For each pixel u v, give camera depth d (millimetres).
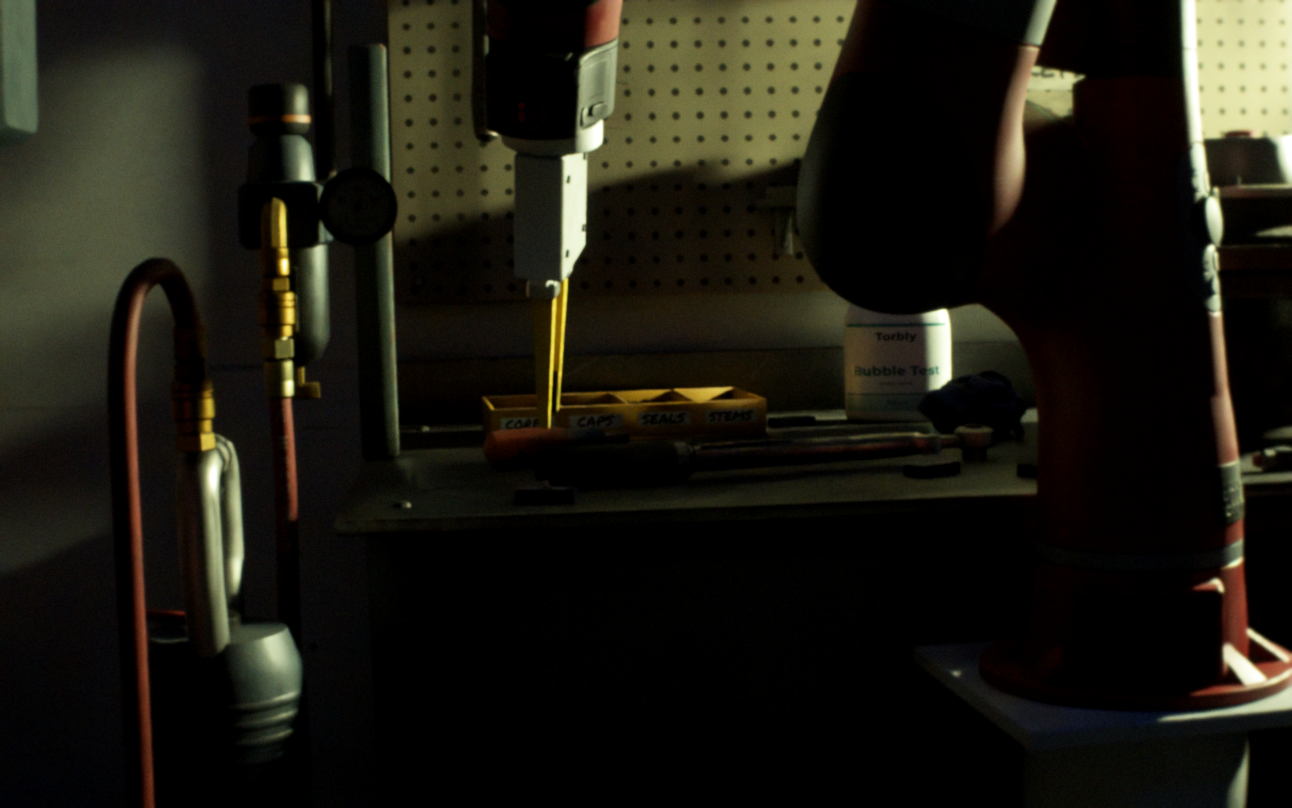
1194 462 1097
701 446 1397
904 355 1771
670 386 1897
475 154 1870
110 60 1858
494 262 1881
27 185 1862
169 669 1127
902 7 975
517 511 1256
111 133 1865
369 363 1588
